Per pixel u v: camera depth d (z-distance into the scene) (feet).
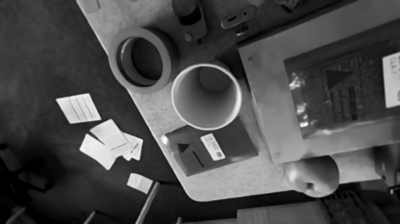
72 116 4.489
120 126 4.361
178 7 0.781
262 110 0.796
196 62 0.955
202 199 1.409
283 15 0.798
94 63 3.752
